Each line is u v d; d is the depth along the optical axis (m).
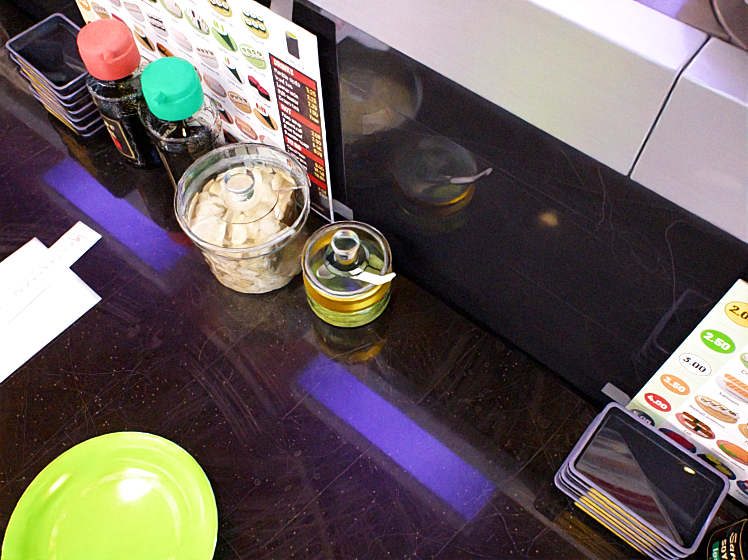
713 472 0.467
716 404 0.447
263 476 0.530
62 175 0.680
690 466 0.477
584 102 0.330
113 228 0.648
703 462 0.469
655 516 0.462
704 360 0.423
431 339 0.587
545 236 0.459
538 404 0.557
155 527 0.492
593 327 0.497
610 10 0.305
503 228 0.484
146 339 0.589
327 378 0.570
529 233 0.468
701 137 0.301
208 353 0.582
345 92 0.495
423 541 0.505
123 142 0.642
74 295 0.611
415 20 0.367
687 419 0.482
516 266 0.507
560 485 0.504
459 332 0.590
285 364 0.576
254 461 0.536
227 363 0.577
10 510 0.519
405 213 0.561
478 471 0.530
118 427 0.550
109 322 0.598
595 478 0.475
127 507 0.499
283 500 0.521
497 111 0.404
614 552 0.500
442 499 0.520
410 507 0.517
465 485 0.525
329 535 0.508
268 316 0.599
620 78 0.307
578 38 0.306
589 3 0.308
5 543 0.477
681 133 0.306
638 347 0.478
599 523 0.510
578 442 0.520
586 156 0.382
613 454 0.483
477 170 0.457
